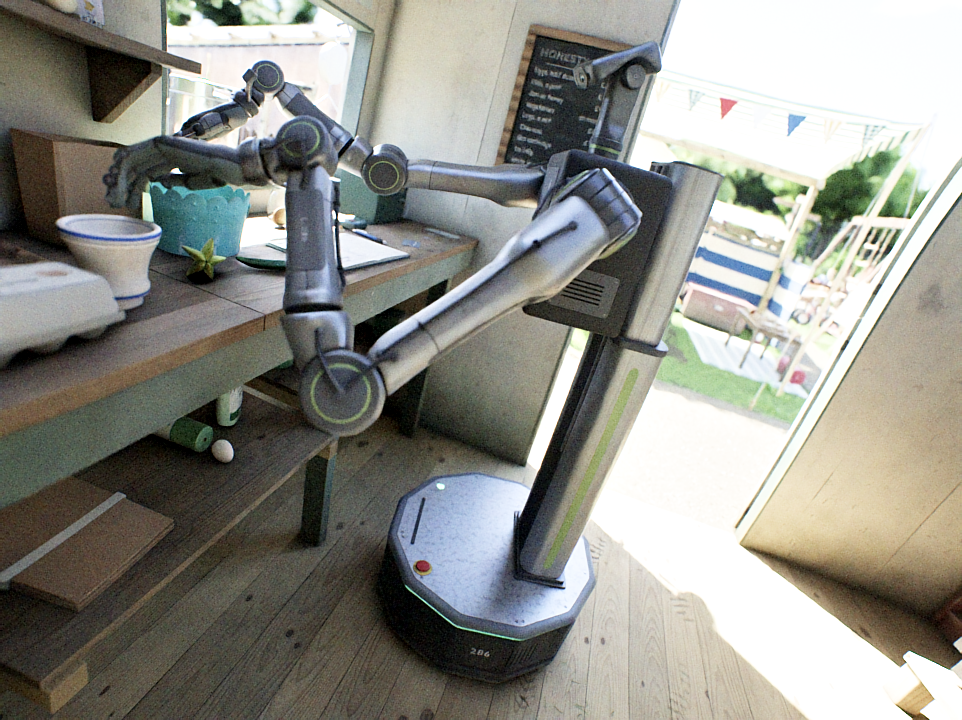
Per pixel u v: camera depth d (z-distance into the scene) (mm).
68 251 730
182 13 17582
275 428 1133
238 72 5015
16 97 713
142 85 764
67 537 696
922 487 1547
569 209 595
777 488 1709
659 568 1613
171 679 931
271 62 898
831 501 1659
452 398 2024
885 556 1659
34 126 742
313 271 559
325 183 574
